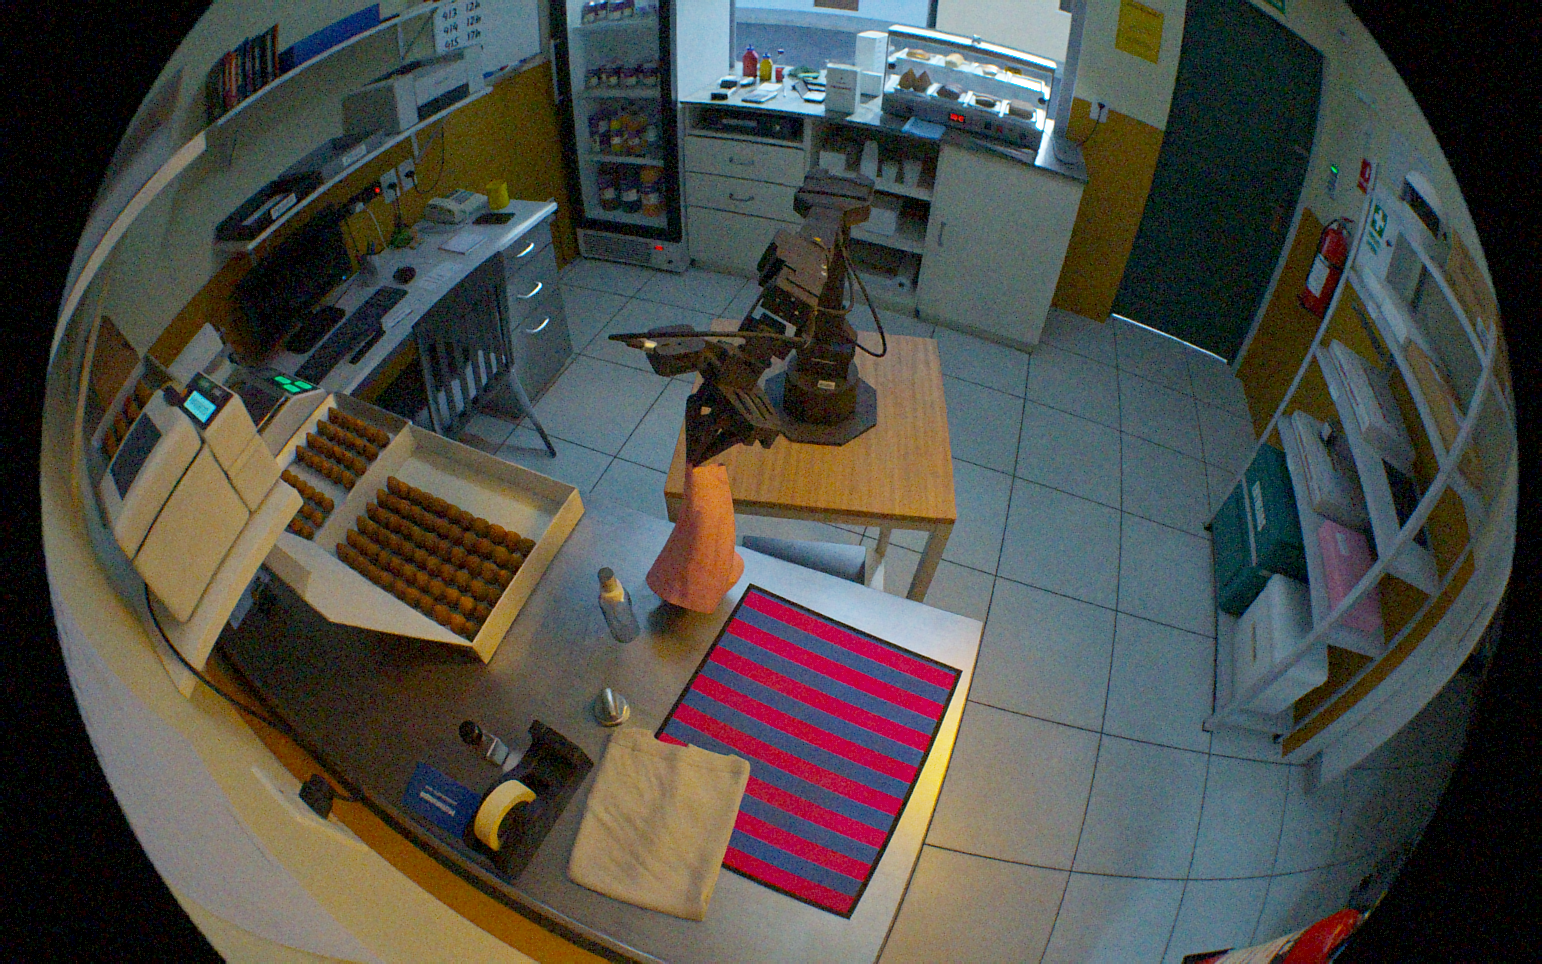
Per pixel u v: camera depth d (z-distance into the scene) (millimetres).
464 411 1809
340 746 722
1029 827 1465
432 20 1563
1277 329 2383
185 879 63
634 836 694
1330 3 796
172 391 325
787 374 1123
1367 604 1090
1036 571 2021
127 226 162
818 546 1769
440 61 1560
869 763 780
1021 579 2001
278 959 84
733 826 717
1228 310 2693
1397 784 1168
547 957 423
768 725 813
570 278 3059
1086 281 2870
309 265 1458
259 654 792
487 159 2275
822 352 1080
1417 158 740
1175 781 1502
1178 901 1222
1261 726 1485
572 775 717
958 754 1623
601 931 595
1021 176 2155
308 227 1392
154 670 259
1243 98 1839
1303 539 1352
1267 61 1588
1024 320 2617
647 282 3025
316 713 748
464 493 1045
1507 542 403
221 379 1191
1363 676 1130
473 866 606
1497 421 500
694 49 2312
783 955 606
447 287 1697
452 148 2050
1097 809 1479
